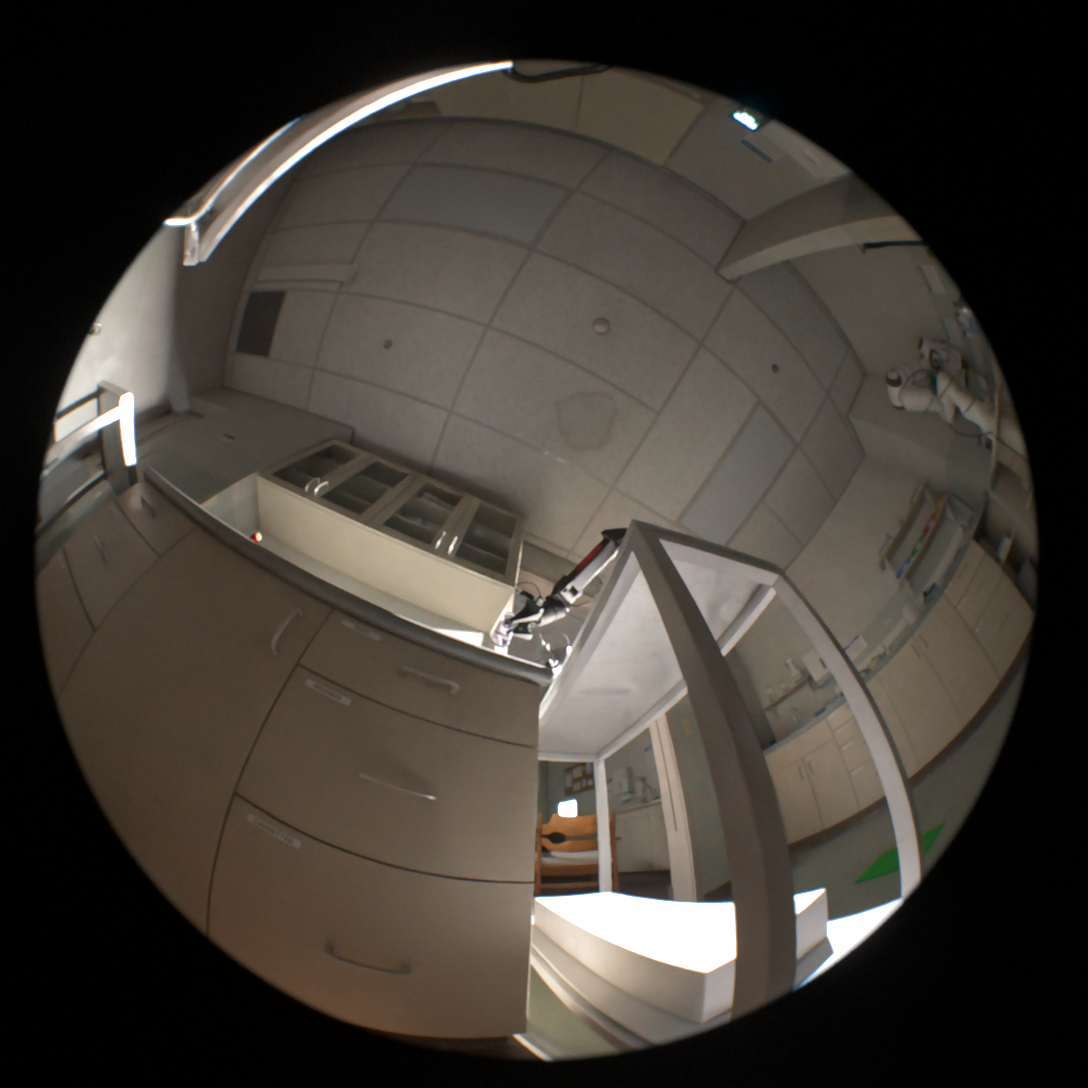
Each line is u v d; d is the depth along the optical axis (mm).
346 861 171
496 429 1725
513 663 562
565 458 1829
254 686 277
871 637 1151
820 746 965
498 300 1241
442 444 1784
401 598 1271
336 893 122
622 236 922
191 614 257
